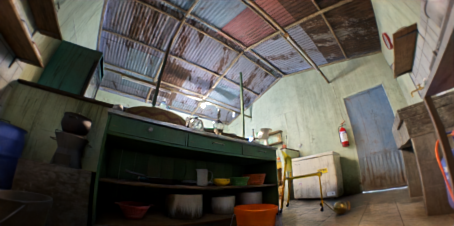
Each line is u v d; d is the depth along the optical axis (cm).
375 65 240.0
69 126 80.2
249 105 532.3
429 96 38.4
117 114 90.7
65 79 125.7
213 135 137.7
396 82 204.0
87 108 119.0
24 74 79.9
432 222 46.9
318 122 331.3
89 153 111.5
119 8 217.5
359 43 241.3
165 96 439.5
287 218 144.5
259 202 167.1
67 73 128.0
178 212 111.8
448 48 18.5
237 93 489.4
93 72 150.5
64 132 75.4
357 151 249.9
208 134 134.6
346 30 225.3
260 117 487.2
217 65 388.7
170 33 291.3
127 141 102.1
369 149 233.3
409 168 116.1
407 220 63.1
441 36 23.1
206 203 171.6
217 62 379.8
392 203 110.7
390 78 213.9
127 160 131.7
